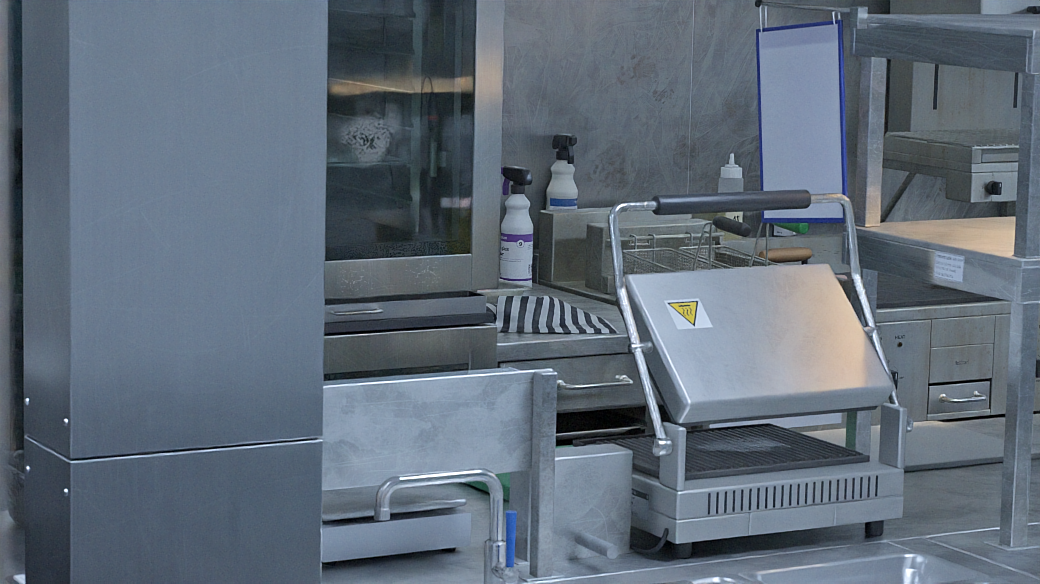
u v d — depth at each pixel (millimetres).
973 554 3910
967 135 6942
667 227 6483
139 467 3034
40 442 3090
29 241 3076
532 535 3703
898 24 4089
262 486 3113
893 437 3991
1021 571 3817
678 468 3794
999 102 7153
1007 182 6725
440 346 5443
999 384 6440
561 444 6199
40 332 3059
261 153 3053
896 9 6900
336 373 5343
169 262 3017
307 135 3078
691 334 3890
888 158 6963
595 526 3834
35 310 3070
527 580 3688
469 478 3559
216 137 3024
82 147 2948
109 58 2949
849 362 3969
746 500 3858
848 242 4090
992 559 3880
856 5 7069
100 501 3017
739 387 3853
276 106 3054
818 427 6144
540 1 6605
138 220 2992
